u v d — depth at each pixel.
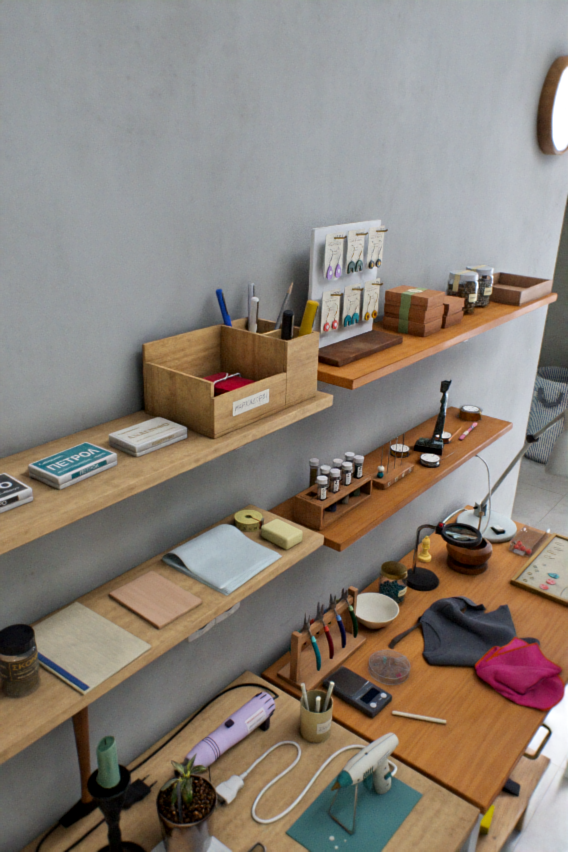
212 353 1.095
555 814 2.047
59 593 1.009
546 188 2.033
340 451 1.517
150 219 0.960
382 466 1.461
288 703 1.371
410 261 1.537
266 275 1.178
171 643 0.967
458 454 1.624
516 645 1.537
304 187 1.195
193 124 0.975
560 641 1.596
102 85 0.852
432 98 1.434
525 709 1.404
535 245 2.083
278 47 1.062
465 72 1.508
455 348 1.836
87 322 0.925
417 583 1.760
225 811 1.152
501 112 1.688
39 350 0.880
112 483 0.825
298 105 1.130
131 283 0.964
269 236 1.158
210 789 1.092
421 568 1.820
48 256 0.856
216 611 1.029
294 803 1.164
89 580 1.047
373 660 1.519
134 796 1.155
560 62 1.830
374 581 1.784
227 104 1.013
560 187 2.117
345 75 1.201
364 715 1.376
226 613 1.265
